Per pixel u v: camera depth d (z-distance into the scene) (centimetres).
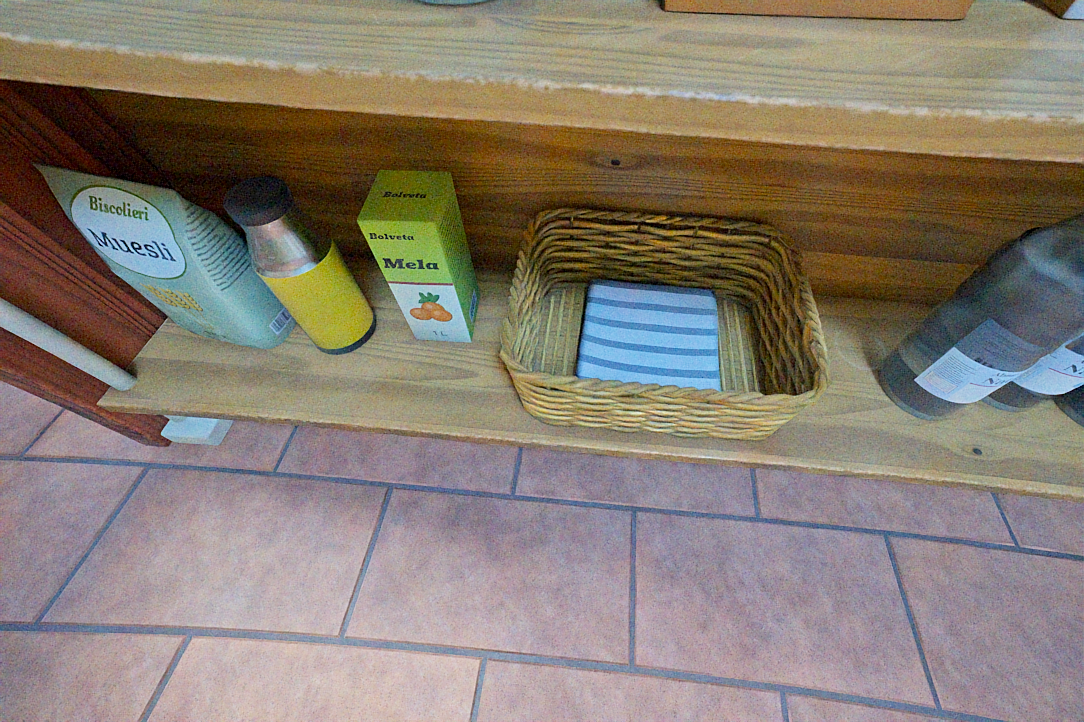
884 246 55.7
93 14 21.0
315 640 48.9
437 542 54.4
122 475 58.2
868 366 56.9
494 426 50.9
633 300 57.3
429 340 57.3
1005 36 22.7
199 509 55.9
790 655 49.1
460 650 48.6
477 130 47.9
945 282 59.6
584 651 48.7
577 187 52.6
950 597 52.9
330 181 54.8
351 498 57.0
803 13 23.4
